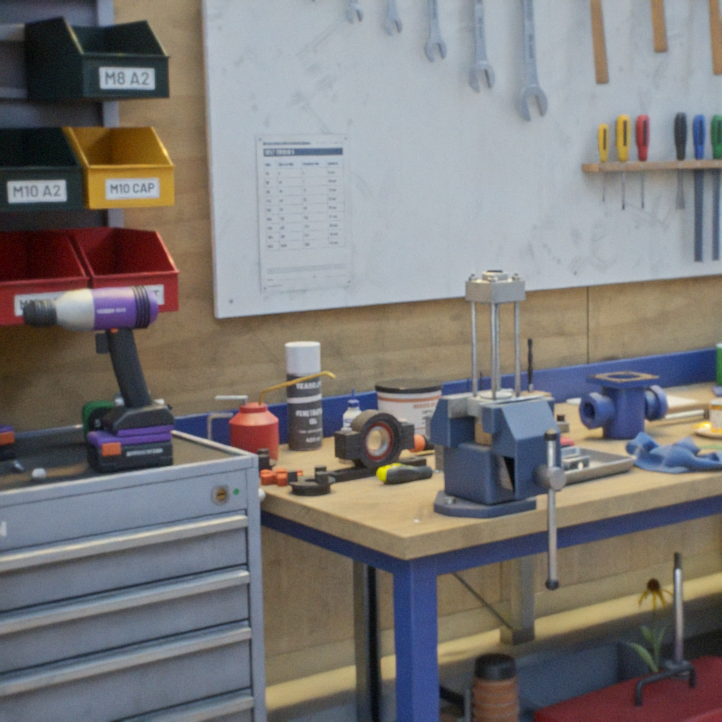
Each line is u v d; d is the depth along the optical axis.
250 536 2.304
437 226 3.003
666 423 2.978
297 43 2.775
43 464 2.307
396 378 3.024
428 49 2.912
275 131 2.766
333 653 3.315
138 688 2.219
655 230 3.356
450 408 2.240
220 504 2.266
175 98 2.680
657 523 2.476
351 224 2.883
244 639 2.286
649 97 3.305
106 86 2.319
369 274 2.919
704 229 3.446
